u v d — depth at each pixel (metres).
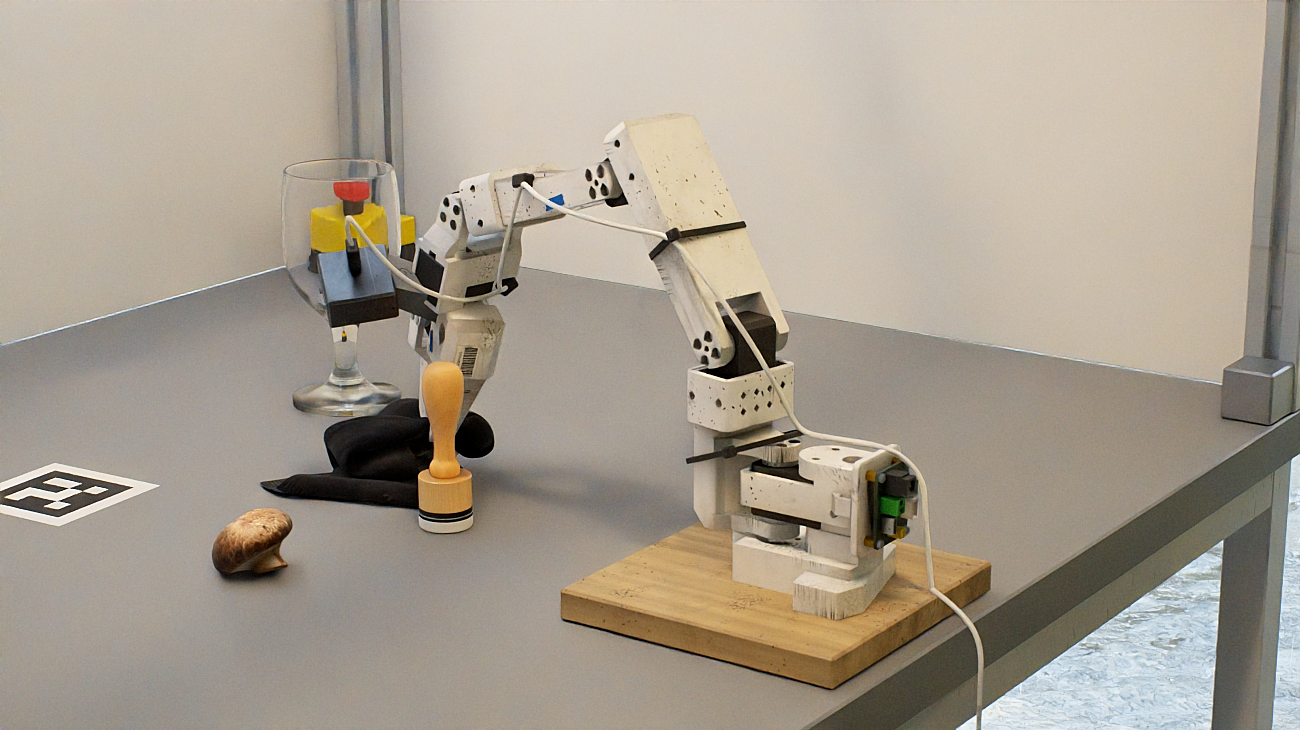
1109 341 1.825
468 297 1.494
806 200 1.948
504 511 1.516
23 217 1.885
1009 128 1.833
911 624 1.310
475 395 1.525
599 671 1.275
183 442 1.650
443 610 1.358
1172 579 3.972
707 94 1.980
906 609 1.310
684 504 1.528
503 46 2.087
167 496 1.544
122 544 1.460
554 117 2.073
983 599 1.373
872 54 1.885
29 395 1.756
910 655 1.296
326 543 1.461
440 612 1.355
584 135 2.059
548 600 1.372
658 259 1.345
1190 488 1.574
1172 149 1.763
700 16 1.967
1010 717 3.414
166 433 1.670
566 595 1.337
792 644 1.263
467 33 2.106
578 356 1.854
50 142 1.895
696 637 1.292
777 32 1.929
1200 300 1.777
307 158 2.134
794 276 1.971
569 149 2.071
